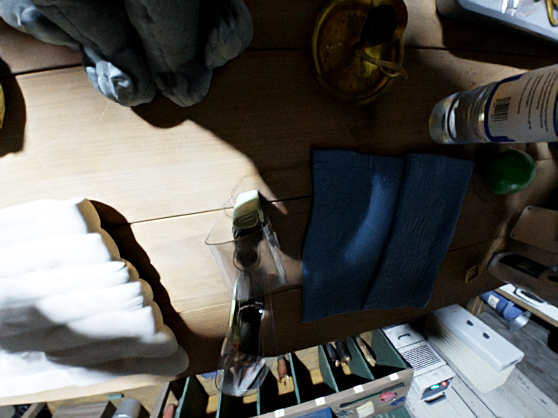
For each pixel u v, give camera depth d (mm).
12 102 144
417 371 1170
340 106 195
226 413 1093
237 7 113
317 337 300
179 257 215
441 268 304
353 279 268
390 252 256
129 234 197
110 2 98
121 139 170
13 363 208
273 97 182
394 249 256
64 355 204
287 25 165
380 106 203
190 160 186
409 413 1128
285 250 238
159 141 176
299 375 1441
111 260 175
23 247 163
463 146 238
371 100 189
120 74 125
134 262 208
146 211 193
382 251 262
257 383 210
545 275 252
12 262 162
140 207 191
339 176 215
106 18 100
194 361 270
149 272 215
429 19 183
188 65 135
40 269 171
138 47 126
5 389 217
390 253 256
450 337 1296
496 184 229
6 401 238
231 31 117
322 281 258
